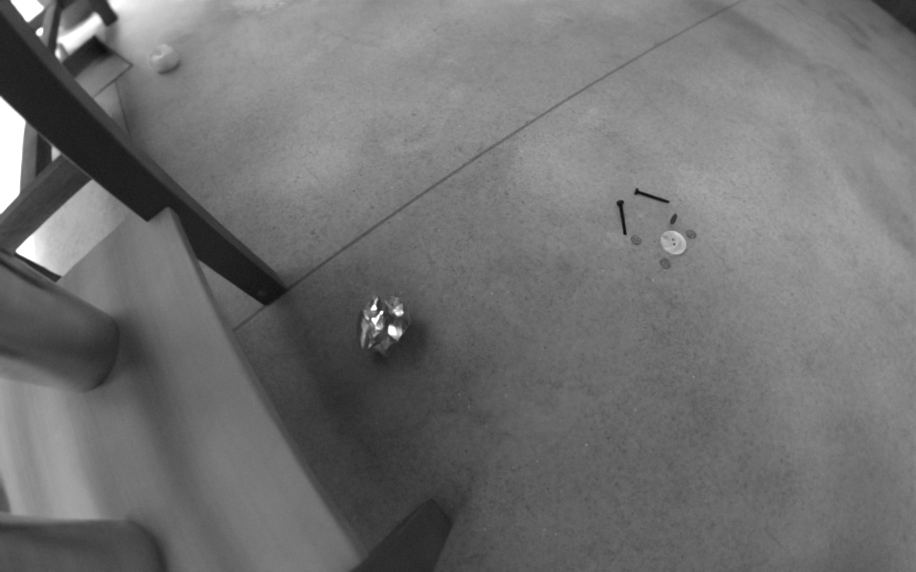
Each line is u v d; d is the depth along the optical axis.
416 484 0.315
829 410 0.313
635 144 0.452
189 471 0.166
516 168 0.443
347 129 0.484
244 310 0.387
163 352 0.192
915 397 0.304
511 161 0.448
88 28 0.765
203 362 0.189
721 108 0.476
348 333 0.372
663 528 0.288
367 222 0.423
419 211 0.425
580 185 0.429
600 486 0.306
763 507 0.286
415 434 0.332
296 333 0.375
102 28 0.741
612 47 0.534
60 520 0.112
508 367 0.352
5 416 0.177
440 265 0.397
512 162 0.447
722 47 0.536
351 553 0.151
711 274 0.378
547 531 0.295
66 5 0.621
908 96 0.507
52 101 0.137
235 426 0.175
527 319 0.369
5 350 0.120
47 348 0.143
